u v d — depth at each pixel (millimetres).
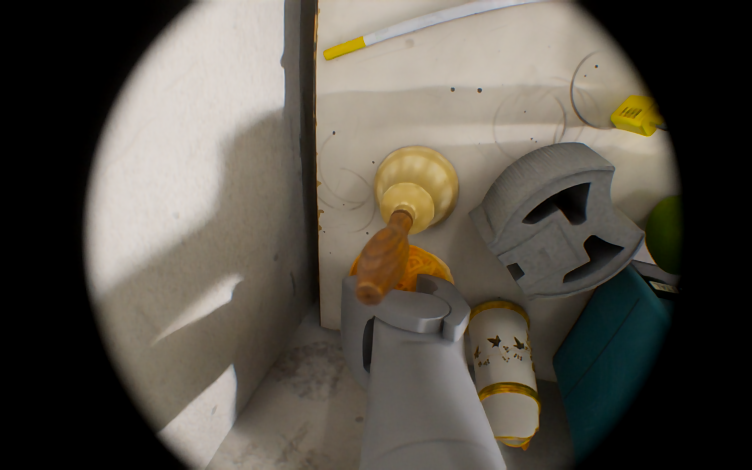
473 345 269
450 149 228
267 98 222
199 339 196
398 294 202
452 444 90
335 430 267
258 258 260
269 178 252
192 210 171
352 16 197
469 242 263
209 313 204
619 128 182
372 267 119
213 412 221
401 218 173
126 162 119
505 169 224
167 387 167
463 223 256
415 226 206
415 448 90
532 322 289
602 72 172
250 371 277
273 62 217
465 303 194
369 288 112
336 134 246
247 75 192
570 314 272
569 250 185
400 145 237
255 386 292
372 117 231
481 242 260
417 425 100
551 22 167
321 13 201
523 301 279
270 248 278
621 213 194
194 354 192
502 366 222
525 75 189
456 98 209
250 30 181
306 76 274
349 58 213
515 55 185
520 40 179
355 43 199
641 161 191
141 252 139
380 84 217
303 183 320
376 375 148
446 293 210
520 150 215
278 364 329
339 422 275
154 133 132
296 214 318
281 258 304
